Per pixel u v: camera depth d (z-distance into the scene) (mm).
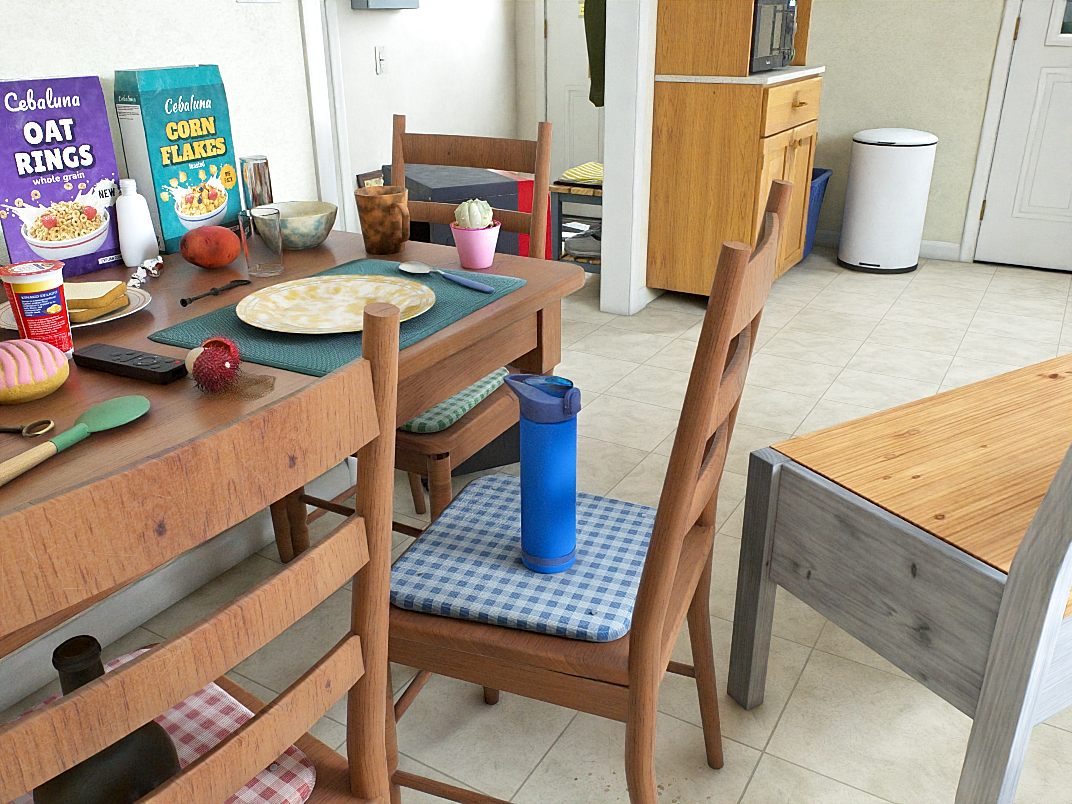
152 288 1341
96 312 1176
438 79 4619
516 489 1352
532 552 1140
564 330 3455
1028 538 1031
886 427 1503
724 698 1601
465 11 4700
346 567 693
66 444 838
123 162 1594
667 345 3289
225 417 909
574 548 1159
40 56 1435
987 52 3984
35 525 454
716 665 1682
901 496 1290
